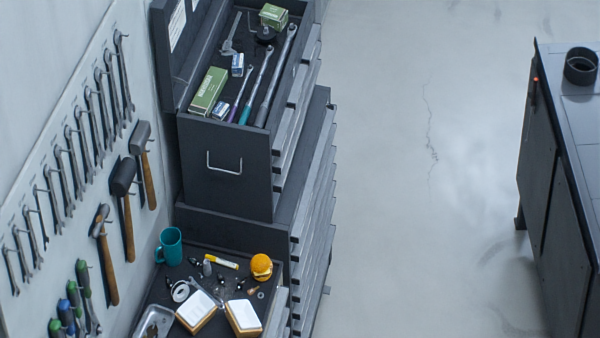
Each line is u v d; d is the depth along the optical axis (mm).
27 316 2713
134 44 3230
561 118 4276
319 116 4108
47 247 2783
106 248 3139
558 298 4225
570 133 4218
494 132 5542
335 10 6254
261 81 3782
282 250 3783
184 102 3624
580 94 4369
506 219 5139
